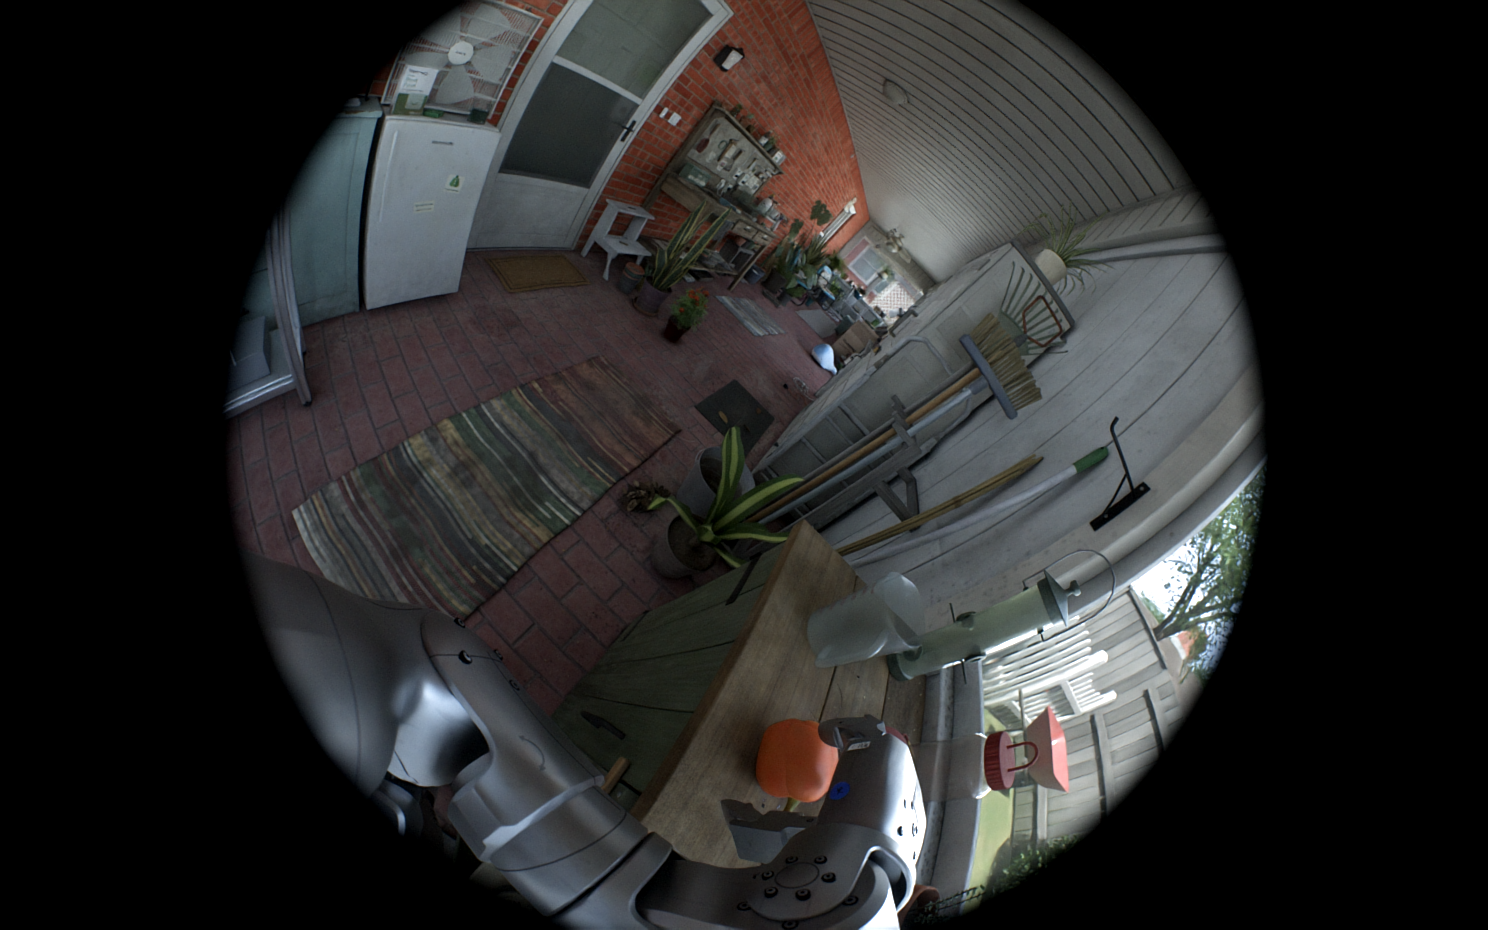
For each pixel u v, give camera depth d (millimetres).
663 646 508
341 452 538
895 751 113
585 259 2114
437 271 943
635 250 2148
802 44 1378
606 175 1696
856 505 1473
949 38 676
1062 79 415
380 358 757
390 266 713
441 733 54
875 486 944
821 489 1080
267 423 320
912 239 5634
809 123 2463
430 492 727
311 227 313
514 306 1395
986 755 178
